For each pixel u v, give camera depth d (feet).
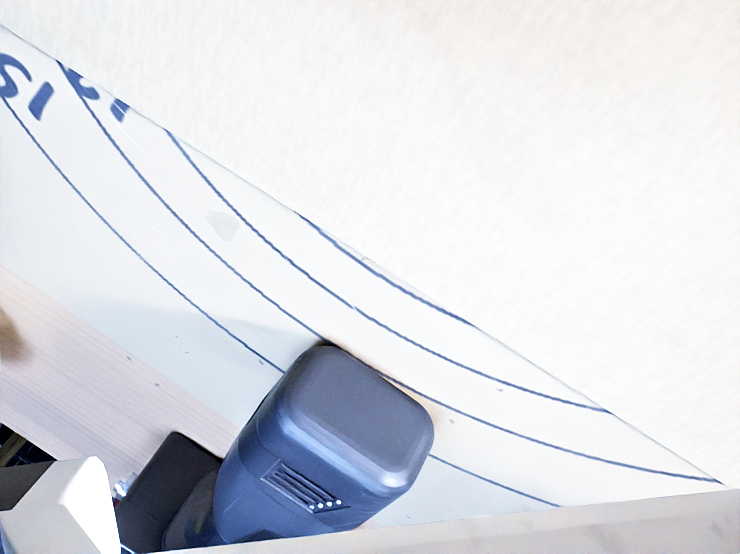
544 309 0.853
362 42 0.726
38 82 0.984
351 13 0.711
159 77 0.867
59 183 1.110
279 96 0.812
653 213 0.717
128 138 0.982
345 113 0.790
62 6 0.857
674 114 0.646
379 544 0.218
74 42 0.887
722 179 0.667
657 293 0.775
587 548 0.204
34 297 1.372
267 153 0.874
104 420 1.599
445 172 0.786
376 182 0.834
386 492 1.013
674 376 0.838
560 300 0.835
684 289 0.758
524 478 1.108
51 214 1.172
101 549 0.385
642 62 0.629
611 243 0.758
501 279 0.851
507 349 0.945
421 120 0.756
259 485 1.121
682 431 0.889
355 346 1.070
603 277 0.790
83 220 1.147
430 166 0.789
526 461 1.080
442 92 0.726
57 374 1.546
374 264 0.945
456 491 1.208
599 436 0.980
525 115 0.705
